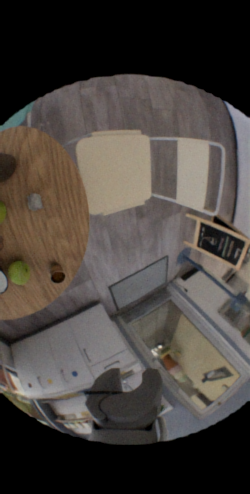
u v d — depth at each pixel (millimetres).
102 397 110
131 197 768
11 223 307
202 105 865
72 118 650
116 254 1575
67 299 1563
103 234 1363
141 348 1837
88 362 1232
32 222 341
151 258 1902
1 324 1215
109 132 520
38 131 209
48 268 441
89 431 769
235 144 1482
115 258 1598
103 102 642
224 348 1606
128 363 1203
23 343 1363
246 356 1318
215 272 3663
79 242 452
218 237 1593
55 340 1416
